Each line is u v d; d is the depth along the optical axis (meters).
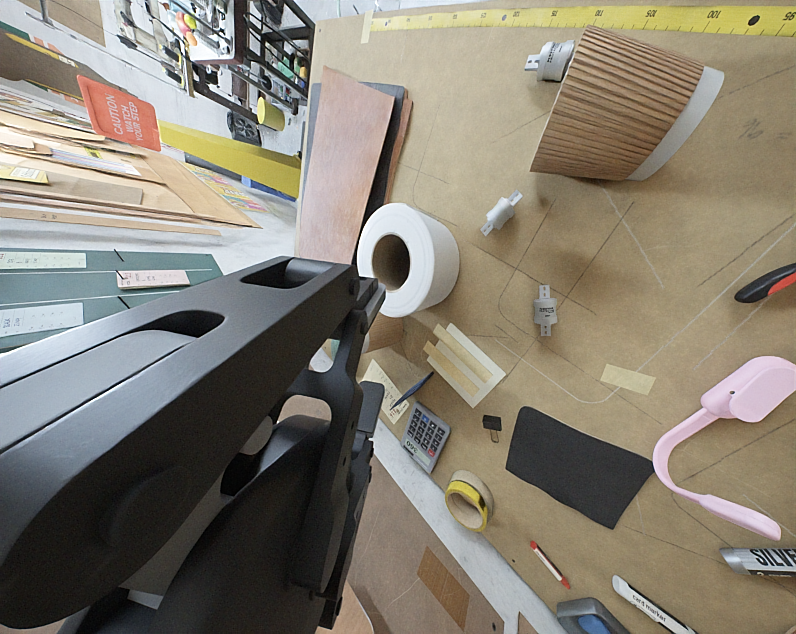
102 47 1.779
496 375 0.322
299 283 0.051
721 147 0.159
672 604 0.236
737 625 0.203
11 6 1.401
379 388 0.145
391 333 0.395
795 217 0.144
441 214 0.327
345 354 0.060
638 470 0.233
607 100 0.140
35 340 0.342
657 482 0.226
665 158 0.146
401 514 0.392
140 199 0.922
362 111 0.367
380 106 0.342
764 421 0.171
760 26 0.137
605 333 0.232
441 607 0.307
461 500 0.410
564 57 0.188
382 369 0.488
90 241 0.603
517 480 0.335
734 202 0.161
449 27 0.263
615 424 0.242
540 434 0.297
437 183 0.320
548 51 0.193
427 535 0.380
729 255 0.168
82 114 1.791
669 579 0.234
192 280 0.650
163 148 1.987
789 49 0.132
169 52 1.373
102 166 1.006
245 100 1.857
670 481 0.192
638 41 0.132
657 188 0.186
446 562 0.357
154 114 1.028
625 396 0.231
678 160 0.175
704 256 0.177
